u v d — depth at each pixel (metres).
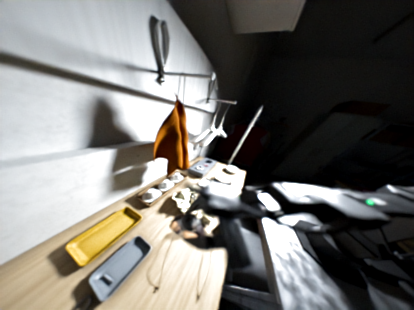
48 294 0.195
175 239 0.316
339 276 0.297
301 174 2.043
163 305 0.207
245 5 0.354
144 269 0.247
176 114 0.279
